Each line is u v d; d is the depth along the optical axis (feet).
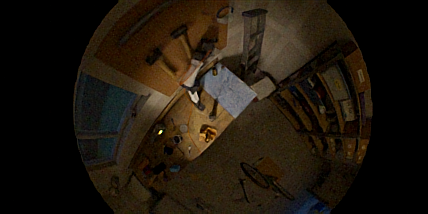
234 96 3.497
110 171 1.157
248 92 3.520
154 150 3.213
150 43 1.038
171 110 3.427
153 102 2.406
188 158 3.213
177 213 3.770
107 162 1.144
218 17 1.469
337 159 3.183
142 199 2.721
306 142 5.780
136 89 1.529
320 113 3.099
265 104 6.473
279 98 5.832
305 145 6.062
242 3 1.498
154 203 3.890
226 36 2.577
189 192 5.569
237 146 6.125
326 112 3.177
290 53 3.538
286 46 3.392
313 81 2.739
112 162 1.455
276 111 6.418
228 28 2.350
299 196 5.168
